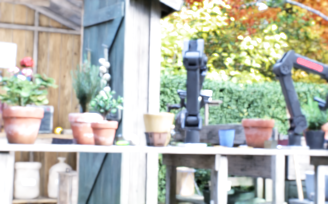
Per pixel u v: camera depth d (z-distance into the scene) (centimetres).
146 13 491.7
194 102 254.1
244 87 806.3
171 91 755.3
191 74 253.2
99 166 429.0
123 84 413.5
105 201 422.9
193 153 269.1
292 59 270.7
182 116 281.3
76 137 269.9
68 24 662.5
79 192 453.7
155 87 488.8
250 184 764.6
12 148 216.5
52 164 652.3
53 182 608.2
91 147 227.8
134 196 477.9
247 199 548.2
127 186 476.2
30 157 637.5
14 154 637.3
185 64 252.7
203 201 619.9
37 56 653.2
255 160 508.7
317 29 2281.4
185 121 255.2
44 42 657.2
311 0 2225.0
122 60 416.5
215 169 248.8
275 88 817.8
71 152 661.3
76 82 274.1
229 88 788.0
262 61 2390.5
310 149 276.9
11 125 226.5
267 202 523.8
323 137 276.7
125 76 413.9
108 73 430.5
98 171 430.4
